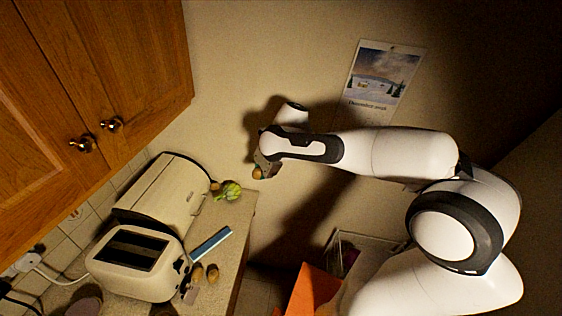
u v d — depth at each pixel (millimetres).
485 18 608
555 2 575
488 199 290
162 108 662
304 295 813
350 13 635
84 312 663
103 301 731
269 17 669
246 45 728
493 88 713
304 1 632
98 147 467
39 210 379
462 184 316
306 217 1285
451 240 273
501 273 311
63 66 375
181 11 673
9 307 646
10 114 326
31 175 363
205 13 686
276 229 1411
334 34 673
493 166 895
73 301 724
